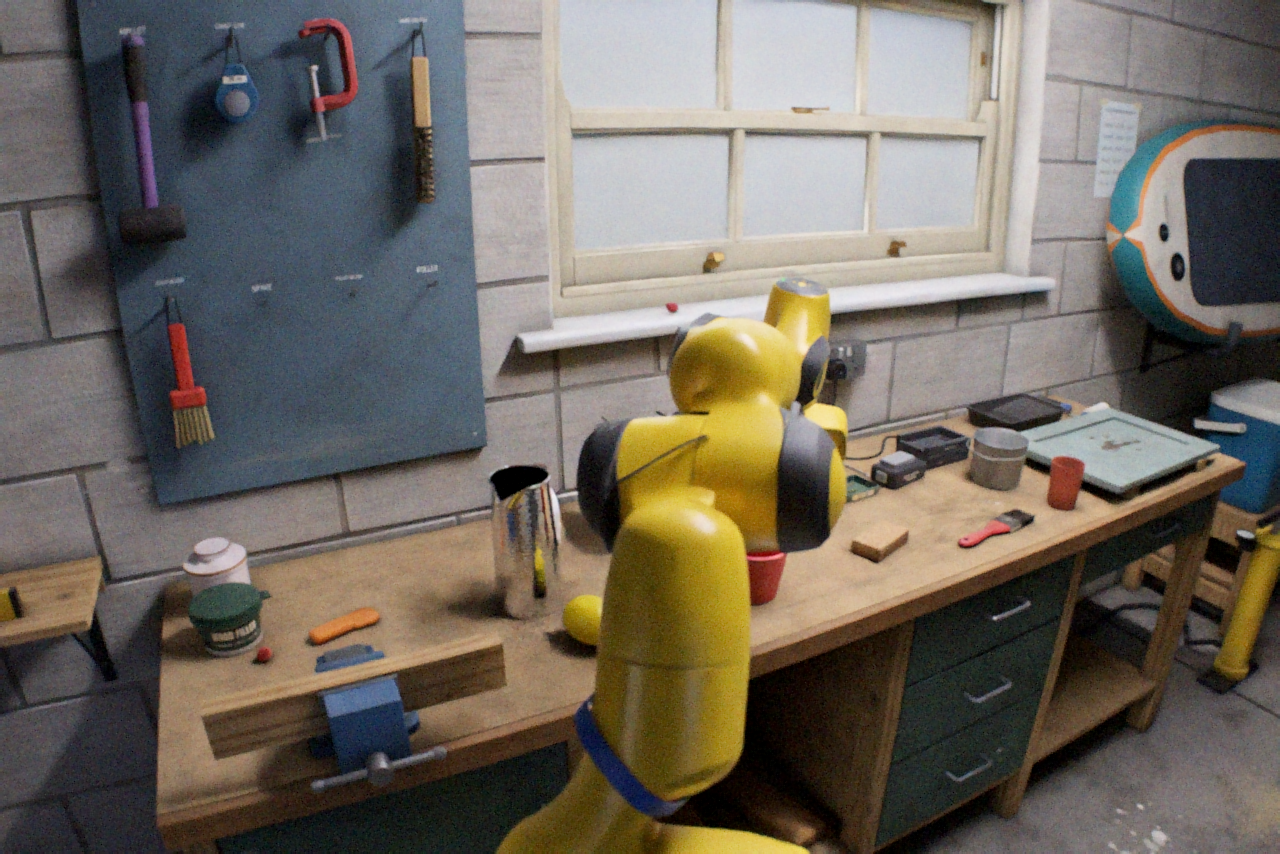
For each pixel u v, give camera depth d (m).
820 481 0.615
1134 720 2.245
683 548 0.557
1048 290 2.284
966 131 2.103
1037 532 1.592
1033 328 2.302
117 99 1.143
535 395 1.660
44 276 1.183
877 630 1.363
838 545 1.565
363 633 1.294
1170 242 2.178
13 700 1.342
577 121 1.629
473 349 1.550
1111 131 2.216
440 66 1.358
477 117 1.432
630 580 0.564
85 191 1.176
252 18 1.197
